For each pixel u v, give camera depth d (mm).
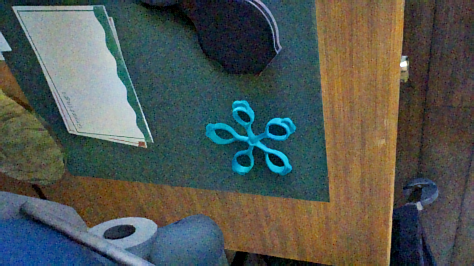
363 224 375
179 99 342
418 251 984
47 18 324
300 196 373
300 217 394
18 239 53
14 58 367
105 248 54
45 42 340
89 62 340
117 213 483
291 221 401
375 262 404
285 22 272
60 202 505
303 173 354
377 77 280
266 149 344
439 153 1179
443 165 1201
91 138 407
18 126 398
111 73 341
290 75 297
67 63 348
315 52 280
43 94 387
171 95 341
